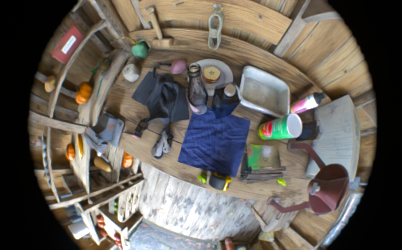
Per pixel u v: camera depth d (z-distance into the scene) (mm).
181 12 232
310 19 67
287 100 362
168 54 467
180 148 393
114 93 440
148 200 1134
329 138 251
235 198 1133
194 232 1038
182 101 403
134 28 378
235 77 437
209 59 435
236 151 386
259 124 403
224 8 188
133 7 221
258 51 310
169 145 375
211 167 379
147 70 455
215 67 412
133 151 392
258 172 301
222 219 1078
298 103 338
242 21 216
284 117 244
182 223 1071
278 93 420
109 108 427
